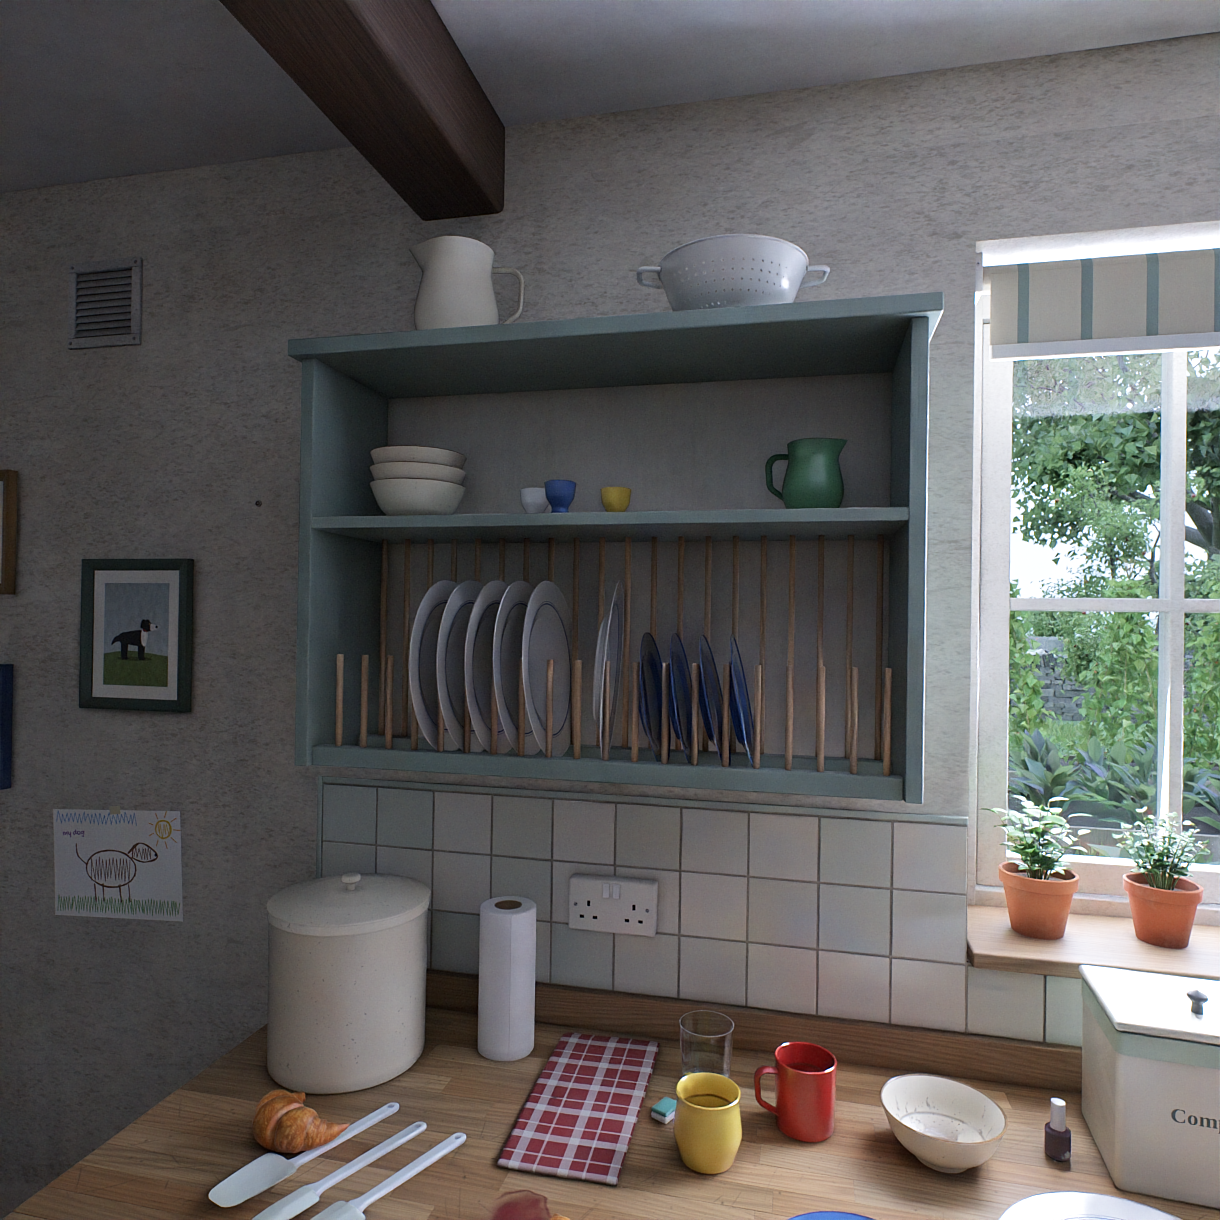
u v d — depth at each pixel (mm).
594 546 1366
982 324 1431
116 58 1267
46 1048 1626
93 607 1587
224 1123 1082
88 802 1609
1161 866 1253
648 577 1345
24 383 1656
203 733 1552
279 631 1517
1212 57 1179
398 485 1247
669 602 1336
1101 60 1211
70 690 1621
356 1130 1062
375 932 1168
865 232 1285
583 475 1372
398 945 1194
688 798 1338
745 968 1309
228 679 1541
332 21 977
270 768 1518
